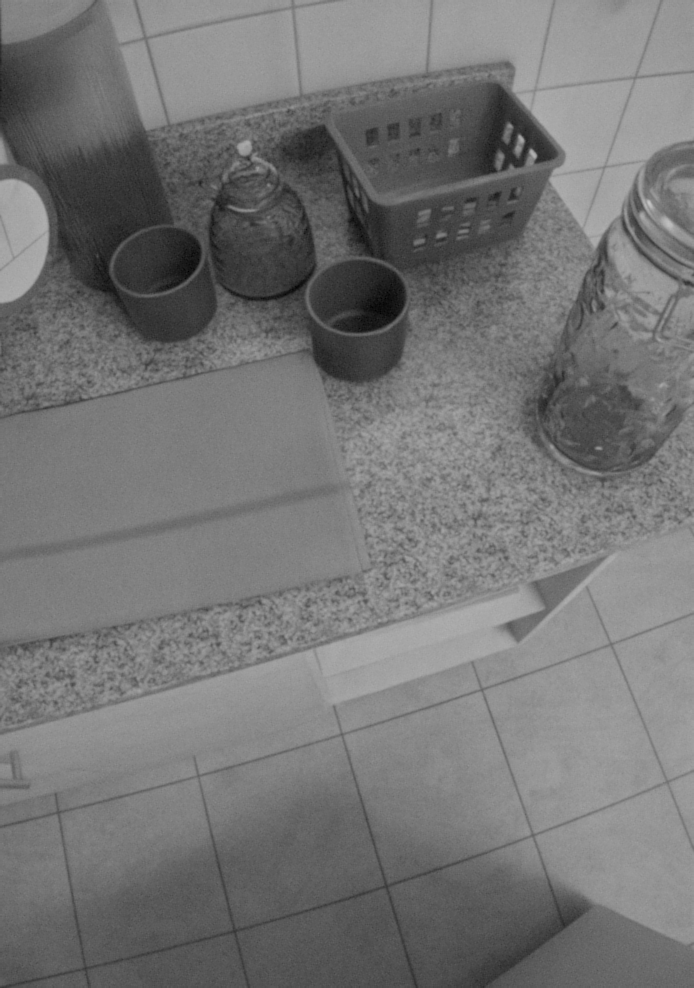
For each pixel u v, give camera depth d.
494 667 1.352
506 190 0.594
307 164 0.737
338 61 0.666
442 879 1.185
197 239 0.591
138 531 0.546
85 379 0.619
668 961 0.774
